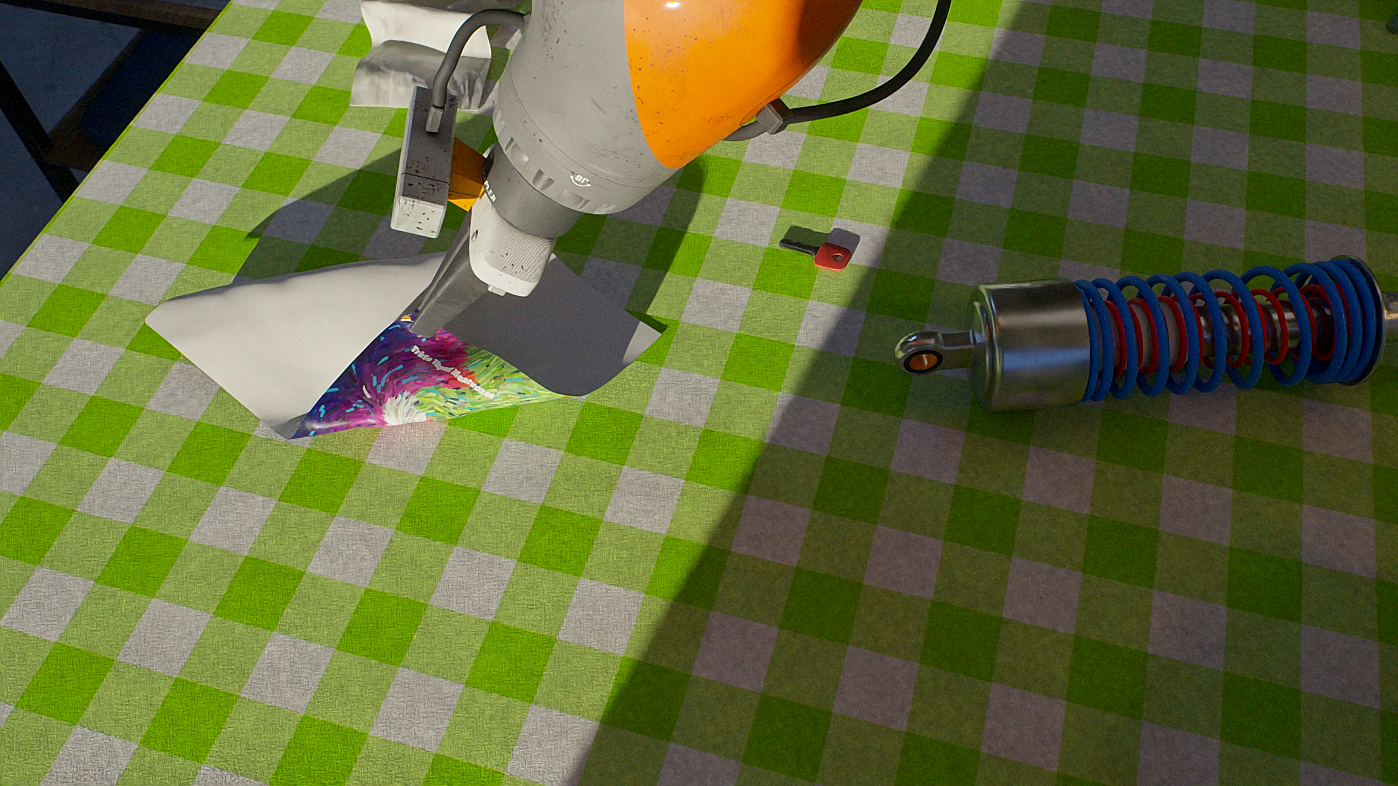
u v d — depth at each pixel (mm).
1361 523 694
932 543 698
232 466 749
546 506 723
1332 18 955
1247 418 739
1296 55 932
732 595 684
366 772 633
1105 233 832
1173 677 645
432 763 634
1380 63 922
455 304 730
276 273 842
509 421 760
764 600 681
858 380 768
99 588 703
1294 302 696
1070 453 730
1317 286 721
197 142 924
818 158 887
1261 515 700
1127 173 865
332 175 897
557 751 635
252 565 707
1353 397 745
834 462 733
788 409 757
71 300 835
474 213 675
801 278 820
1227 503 705
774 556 697
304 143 919
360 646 674
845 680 651
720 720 641
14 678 672
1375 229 824
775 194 867
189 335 788
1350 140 875
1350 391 748
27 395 788
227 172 903
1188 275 717
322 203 880
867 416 751
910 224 845
